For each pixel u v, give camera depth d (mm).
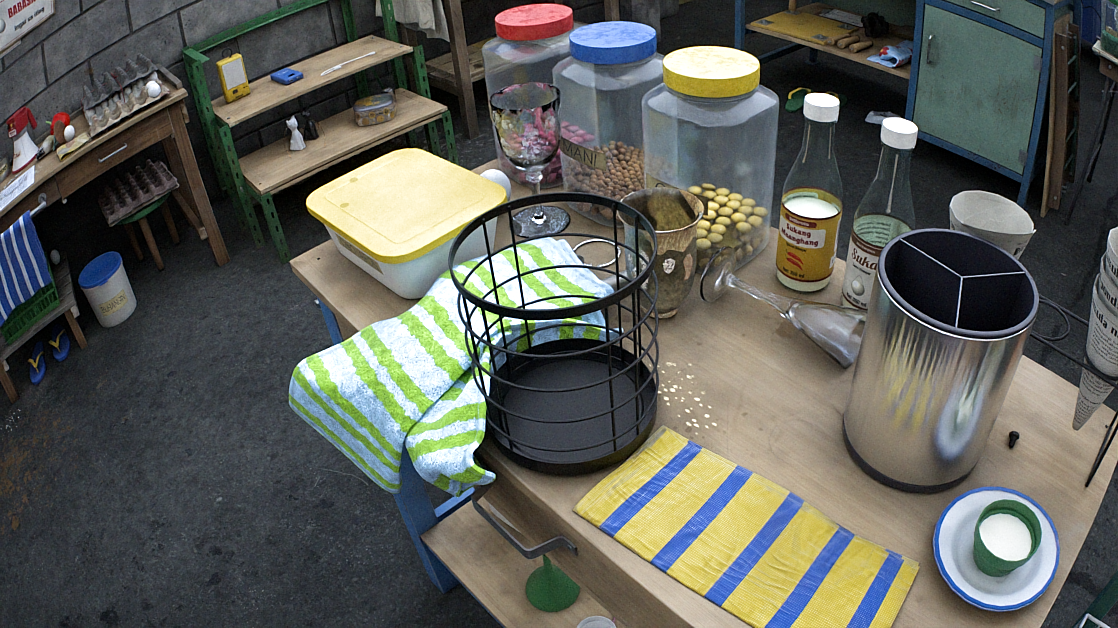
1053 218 2170
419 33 2900
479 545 1172
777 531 537
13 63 1621
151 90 1789
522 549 630
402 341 681
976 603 448
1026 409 606
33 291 1658
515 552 1159
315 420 732
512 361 683
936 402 487
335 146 2231
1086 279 1905
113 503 1481
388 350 681
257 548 1401
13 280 1578
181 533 1424
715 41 3511
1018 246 527
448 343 673
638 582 518
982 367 458
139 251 2295
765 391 656
